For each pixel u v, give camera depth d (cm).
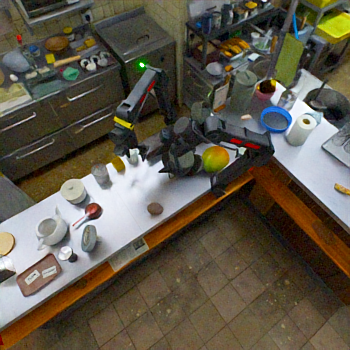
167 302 191.7
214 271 202.6
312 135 148.6
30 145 212.3
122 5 231.2
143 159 120.6
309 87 208.5
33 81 191.1
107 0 220.8
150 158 138.9
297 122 134.0
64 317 186.9
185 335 181.3
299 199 163.5
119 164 138.5
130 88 234.5
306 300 192.2
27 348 177.8
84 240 112.7
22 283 109.0
